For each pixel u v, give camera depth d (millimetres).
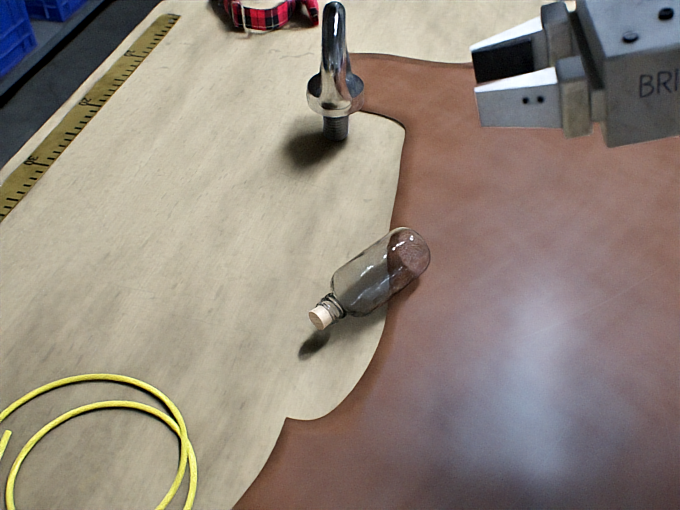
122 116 709
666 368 488
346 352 502
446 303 531
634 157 655
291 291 543
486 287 542
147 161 658
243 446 450
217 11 867
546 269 555
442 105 717
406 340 506
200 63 781
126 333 515
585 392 475
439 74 758
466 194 619
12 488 428
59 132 688
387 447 447
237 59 786
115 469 439
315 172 645
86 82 754
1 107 2287
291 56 791
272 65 777
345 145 674
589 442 449
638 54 293
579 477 432
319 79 651
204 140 680
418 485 429
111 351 503
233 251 574
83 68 2455
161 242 582
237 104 724
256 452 447
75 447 450
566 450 445
